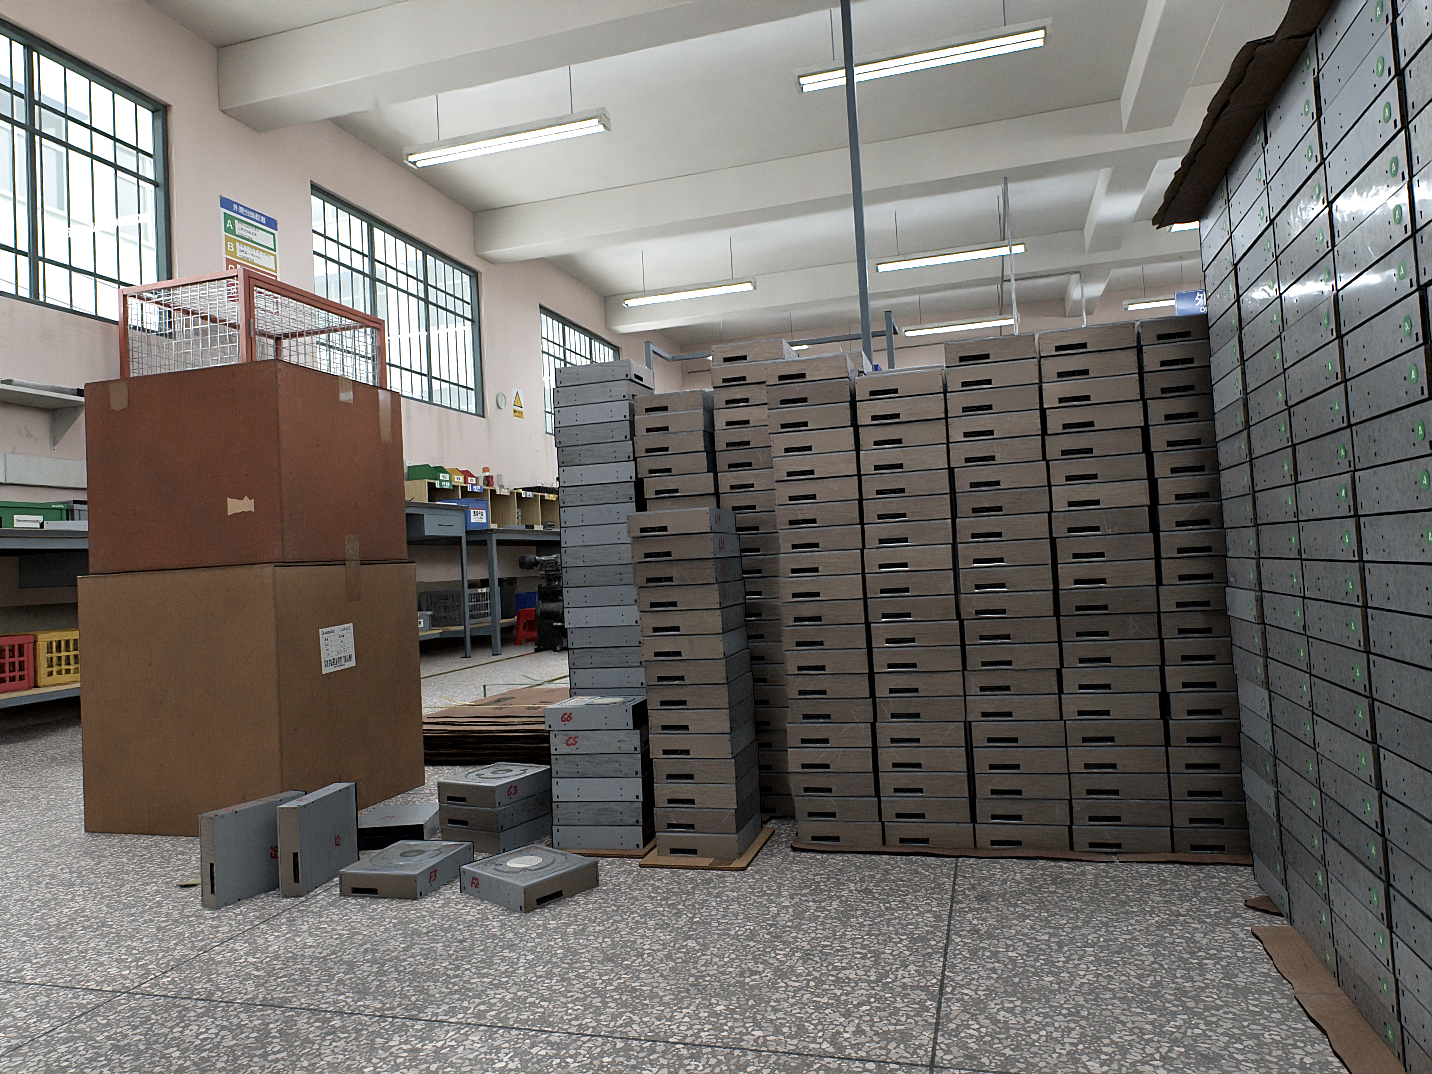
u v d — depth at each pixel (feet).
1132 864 4.812
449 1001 3.691
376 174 20.914
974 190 25.275
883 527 5.290
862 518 5.454
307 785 6.391
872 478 5.316
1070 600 5.014
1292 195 3.235
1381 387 2.638
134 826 6.547
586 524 6.447
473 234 24.803
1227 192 4.036
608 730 5.529
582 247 24.729
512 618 22.781
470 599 20.898
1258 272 3.715
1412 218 2.379
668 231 23.903
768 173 22.633
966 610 5.143
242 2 15.411
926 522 5.227
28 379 12.981
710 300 32.095
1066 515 5.029
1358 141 2.664
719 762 5.222
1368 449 2.770
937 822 5.201
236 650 6.311
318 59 16.048
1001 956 3.817
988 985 3.570
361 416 7.240
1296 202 3.213
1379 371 2.644
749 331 39.393
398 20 15.624
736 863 5.115
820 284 31.052
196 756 6.398
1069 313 36.123
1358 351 2.785
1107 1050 3.067
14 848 6.352
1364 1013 3.127
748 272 31.342
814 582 5.340
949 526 5.194
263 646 6.246
